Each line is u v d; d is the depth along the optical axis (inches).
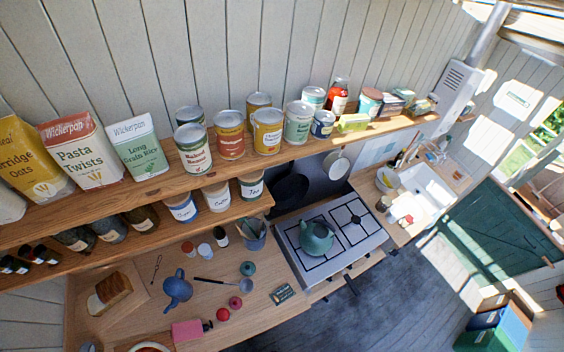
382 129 28.70
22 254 15.25
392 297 66.18
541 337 36.10
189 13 14.35
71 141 12.02
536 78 37.07
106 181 16.19
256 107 21.23
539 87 37.08
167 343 25.97
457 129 65.68
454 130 66.96
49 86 11.82
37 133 11.80
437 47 32.41
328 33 22.00
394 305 64.08
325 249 37.57
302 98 25.07
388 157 60.23
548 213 60.54
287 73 24.13
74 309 25.53
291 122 21.66
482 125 56.29
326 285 42.63
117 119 17.66
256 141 21.20
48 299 21.48
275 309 33.16
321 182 50.34
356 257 40.44
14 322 14.92
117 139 13.98
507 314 45.48
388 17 23.19
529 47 35.99
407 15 23.99
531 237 46.66
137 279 31.83
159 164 17.97
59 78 11.96
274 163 22.11
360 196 52.89
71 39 10.74
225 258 38.55
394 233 46.16
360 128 26.98
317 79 26.87
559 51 30.54
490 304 56.67
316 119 23.38
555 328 34.62
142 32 13.52
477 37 32.46
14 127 9.63
